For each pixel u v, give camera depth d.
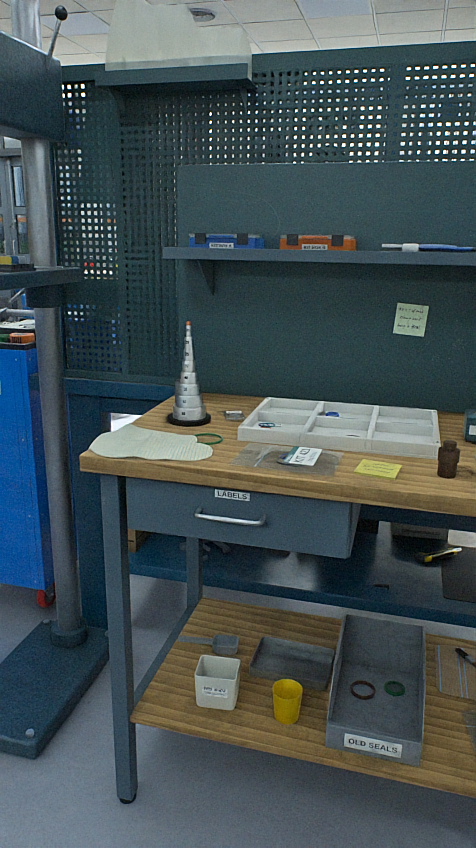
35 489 2.104
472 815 1.518
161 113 1.667
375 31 5.971
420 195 1.506
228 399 1.718
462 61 1.459
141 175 1.725
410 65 1.508
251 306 1.686
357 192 1.541
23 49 1.481
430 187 1.496
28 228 1.698
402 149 1.541
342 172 1.538
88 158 1.774
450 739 1.414
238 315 1.701
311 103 1.566
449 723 1.461
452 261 1.386
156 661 1.687
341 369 1.668
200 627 1.807
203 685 1.476
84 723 1.787
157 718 1.464
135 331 1.877
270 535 1.232
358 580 2.044
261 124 1.610
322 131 1.577
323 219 1.578
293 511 1.205
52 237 1.715
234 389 1.761
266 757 1.679
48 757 1.669
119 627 1.396
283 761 1.667
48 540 2.202
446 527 1.853
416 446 1.274
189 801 1.545
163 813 1.512
